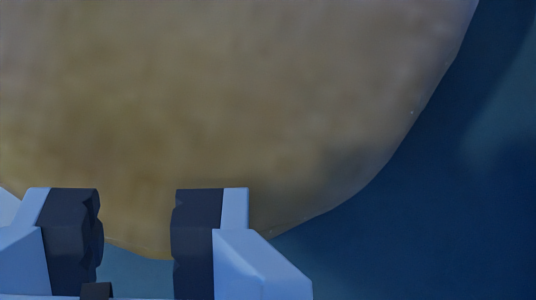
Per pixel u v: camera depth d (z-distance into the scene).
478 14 0.336
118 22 0.279
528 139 0.339
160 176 0.289
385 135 0.274
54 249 0.156
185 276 0.153
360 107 0.270
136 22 0.278
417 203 0.354
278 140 0.278
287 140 0.278
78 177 0.295
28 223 0.154
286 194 0.283
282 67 0.272
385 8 0.262
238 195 0.154
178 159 0.286
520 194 0.343
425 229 0.355
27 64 0.288
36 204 0.160
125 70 0.282
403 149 0.352
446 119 0.346
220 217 0.148
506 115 0.340
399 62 0.265
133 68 0.282
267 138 0.279
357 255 0.363
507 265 0.349
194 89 0.279
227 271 0.143
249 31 0.272
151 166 0.289
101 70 0.284
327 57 0.269
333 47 0.268
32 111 0.292
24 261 0.152
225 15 0.272
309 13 0.266
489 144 0.343
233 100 0.278
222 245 0.142
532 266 0.347
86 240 0.156
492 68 0.338
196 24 0.274
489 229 0.349
